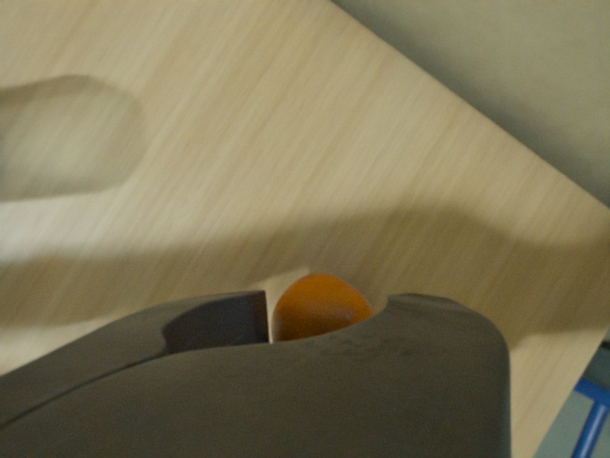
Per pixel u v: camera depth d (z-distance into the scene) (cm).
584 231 18.8
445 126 17.6
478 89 17.9
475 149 17.9
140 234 16.0
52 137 15.4
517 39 14.0
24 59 15.1
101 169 15.7
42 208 15.5
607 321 19.2
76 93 15.4
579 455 34.5
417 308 6.4
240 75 16.3
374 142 17.2
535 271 18.6
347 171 17.1
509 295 18.4
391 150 17.3
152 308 7.4
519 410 18.8
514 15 13.1
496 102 18.0
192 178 16.2
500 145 18.0
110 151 15.7
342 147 17.0
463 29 15.1
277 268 16.9
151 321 6.2
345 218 17.2
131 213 15.9
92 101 15.5
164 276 16.2
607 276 19.1
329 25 16.7
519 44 14.1
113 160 15.7
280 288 16.9
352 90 16.9
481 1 13.4
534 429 19.0
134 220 16.0
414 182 17.5
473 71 17.0
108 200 15.8
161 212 16.1
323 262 17.1
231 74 16.2
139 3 15.6
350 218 17.2
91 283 15.8
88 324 15.9
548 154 19.5
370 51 17.0
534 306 18.6
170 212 16.1
